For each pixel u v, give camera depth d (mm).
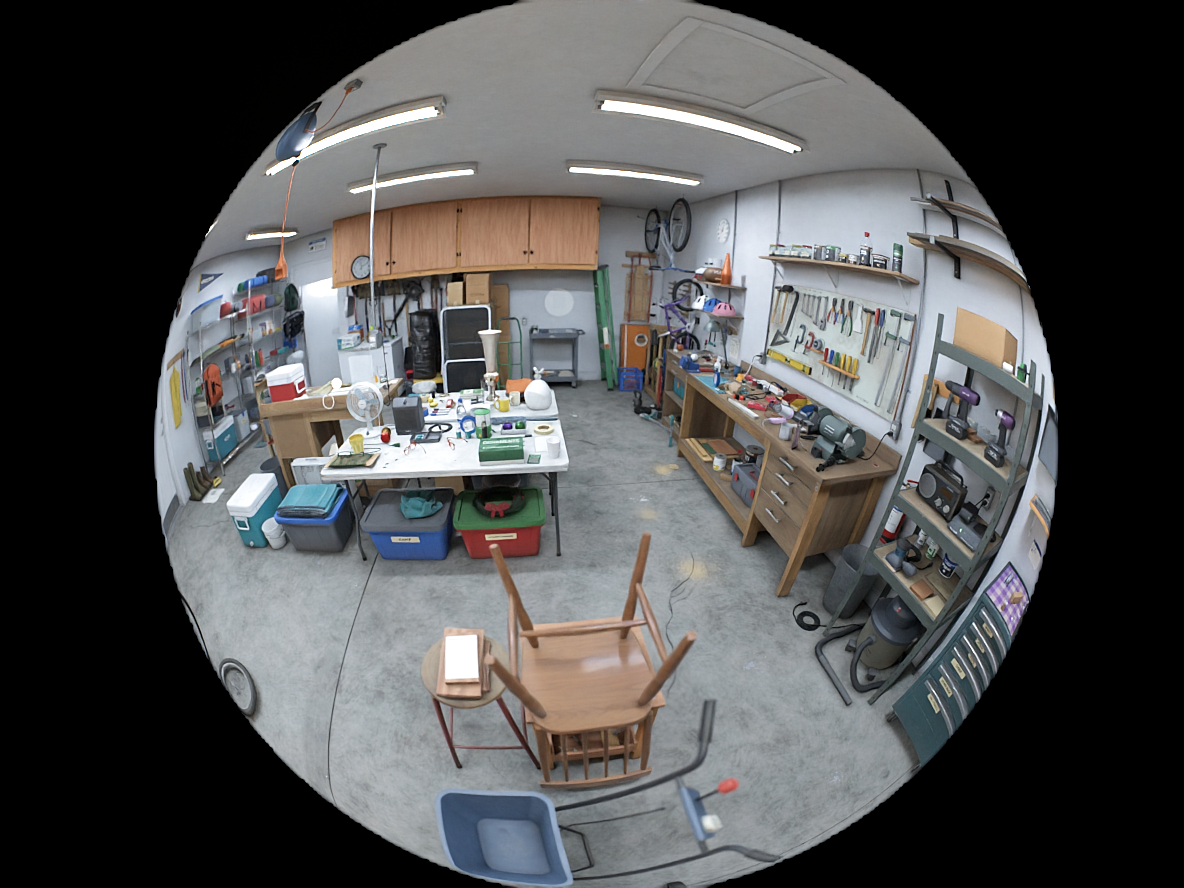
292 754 783
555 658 1151
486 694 1008
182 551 1595
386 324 5154
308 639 1575
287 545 2233
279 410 2309
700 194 3772
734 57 817
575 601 2174
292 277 4379
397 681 1517
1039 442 788
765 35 522
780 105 1185
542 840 724
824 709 1423
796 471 2048
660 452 3985
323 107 706
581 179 3449
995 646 643
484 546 2391
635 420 4738
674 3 409
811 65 637
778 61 733
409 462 2055
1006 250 704
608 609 2129
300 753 841
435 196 3752
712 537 2759
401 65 692
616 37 782
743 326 3616
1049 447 651
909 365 1744
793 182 2438
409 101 1138
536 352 5865
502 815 778
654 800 1096
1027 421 678
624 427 4529
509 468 2076
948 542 1110
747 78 991
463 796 716
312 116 644
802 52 552
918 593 1266
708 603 2177
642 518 2954
